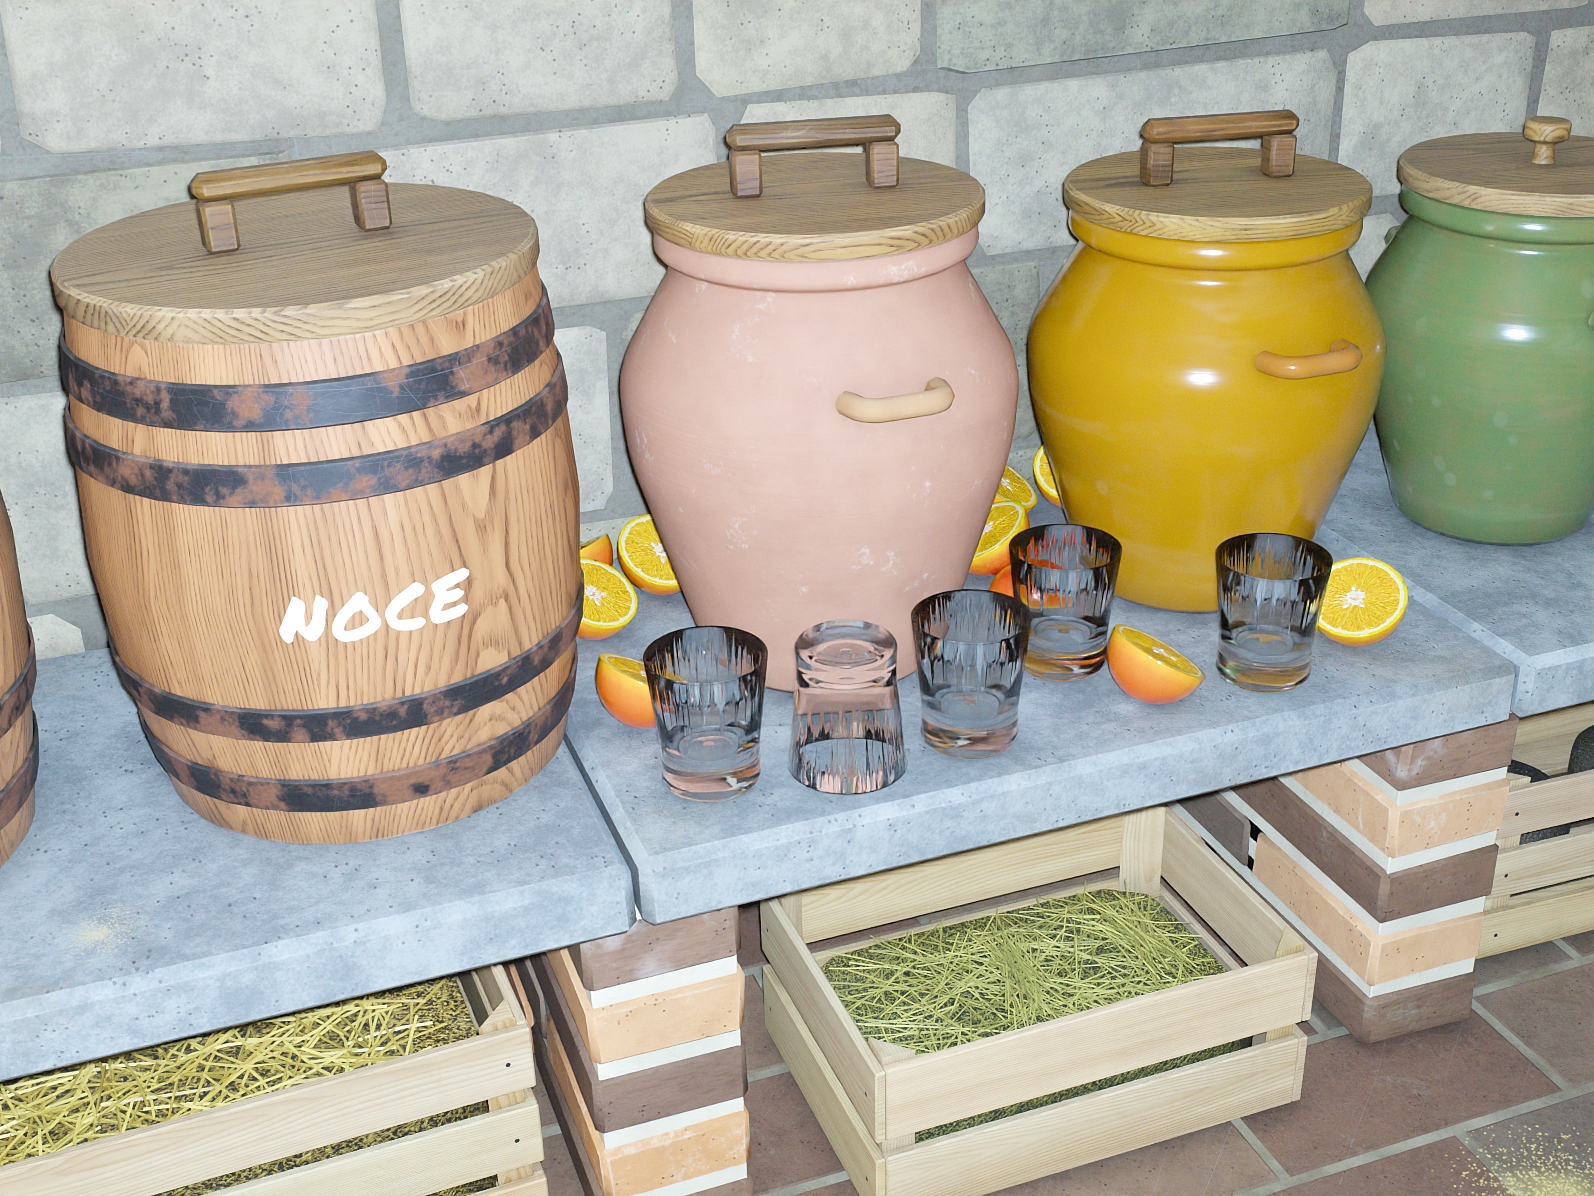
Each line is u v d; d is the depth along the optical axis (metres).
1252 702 1.451
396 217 1.308
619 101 1.553
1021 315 1.774
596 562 1.592
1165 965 1.619
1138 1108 1.543
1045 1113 1.507
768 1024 1.705
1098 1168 1.554
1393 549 1.695
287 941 1.206
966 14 1.627
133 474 1.181
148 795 1.369
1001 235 1.730
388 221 1.276
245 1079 1.452
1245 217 1.404
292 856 1.292
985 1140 1.494
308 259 1.216
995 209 1.717
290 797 1.273
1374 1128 1.589
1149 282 1.458
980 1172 1.508
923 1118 1.459
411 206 1.334
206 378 1.141
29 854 1.302
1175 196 1.465
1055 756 1.386
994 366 1.382
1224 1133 1.587
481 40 1.491
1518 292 1.557
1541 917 1.785
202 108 1.439
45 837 1.321
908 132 1.655
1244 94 1.758
